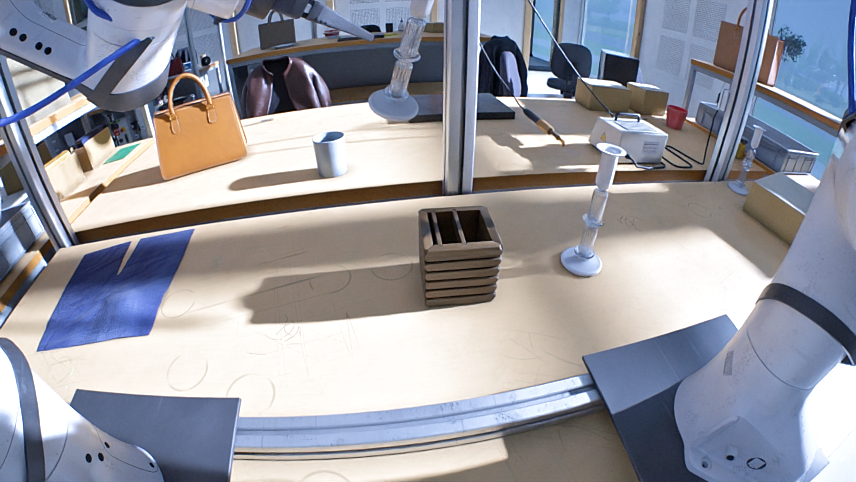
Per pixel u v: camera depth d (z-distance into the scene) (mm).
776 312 220
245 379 443
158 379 424
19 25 162
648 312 534
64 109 763
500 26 5754
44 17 184
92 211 838
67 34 208
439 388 445
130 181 991
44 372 387
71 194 960
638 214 777
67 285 565
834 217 184
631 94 1542
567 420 396
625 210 791
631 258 648
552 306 556
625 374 394
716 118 1383
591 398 379
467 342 504
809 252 202
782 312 212
